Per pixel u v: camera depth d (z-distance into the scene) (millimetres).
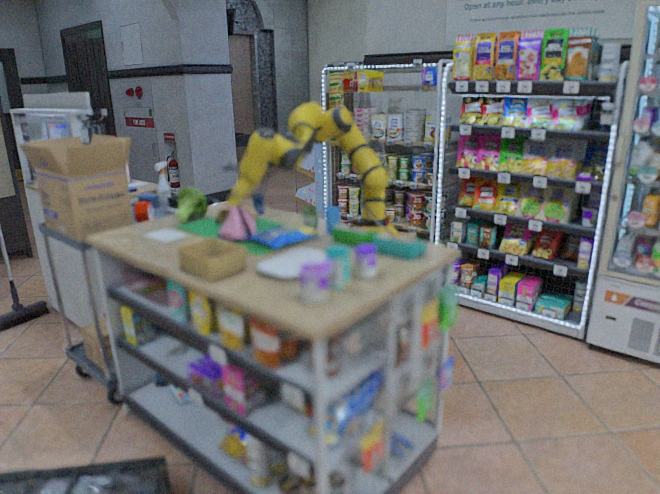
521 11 3066
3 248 2994
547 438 2066
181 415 2062
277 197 6550
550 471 1883
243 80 8194
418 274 1518
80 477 1711
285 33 8434
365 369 1460
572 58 2508
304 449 1480
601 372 2525
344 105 3883
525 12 3052
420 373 1760
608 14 2757
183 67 5527
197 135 5882
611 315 2588
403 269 1552
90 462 1969
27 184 3061
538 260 2963
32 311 3206
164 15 5549
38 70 8011
